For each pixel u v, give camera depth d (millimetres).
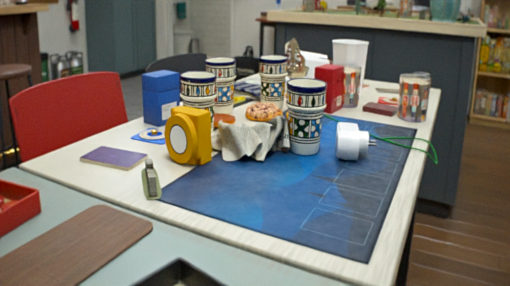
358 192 690
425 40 2183
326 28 2440
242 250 553
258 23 5520
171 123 790
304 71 1355
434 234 2181
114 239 546
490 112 4046
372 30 2305
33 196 594
